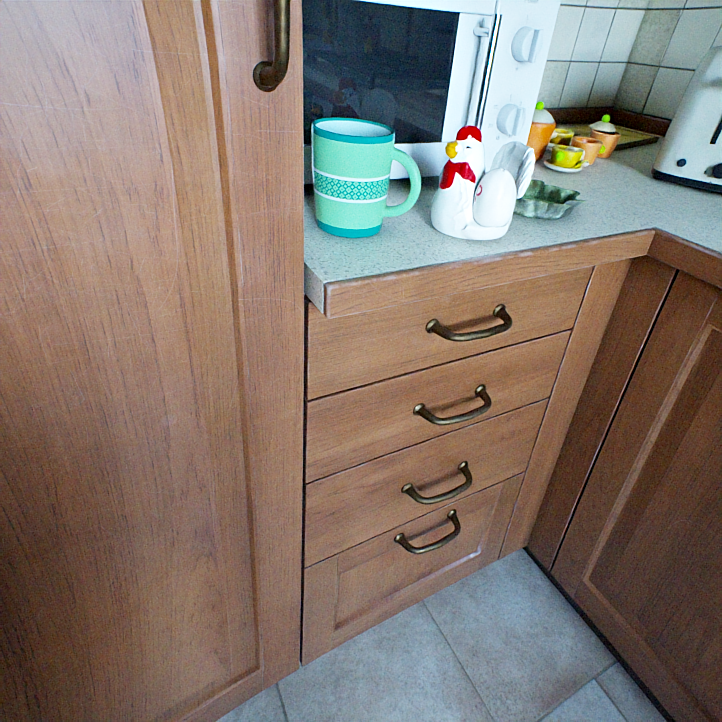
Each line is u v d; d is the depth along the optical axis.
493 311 0.706
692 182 0.911
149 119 0.392
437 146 0.763
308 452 0.662
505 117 0.777
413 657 1.076
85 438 0.497
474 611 1.168
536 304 0.748
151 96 0.386
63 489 0.514
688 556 0.845
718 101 0.858
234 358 0.542
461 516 0.962
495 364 0.773
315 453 0.670
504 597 1.204
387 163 0.565
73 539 0.550
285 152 0.452
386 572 0.925
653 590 0.918
